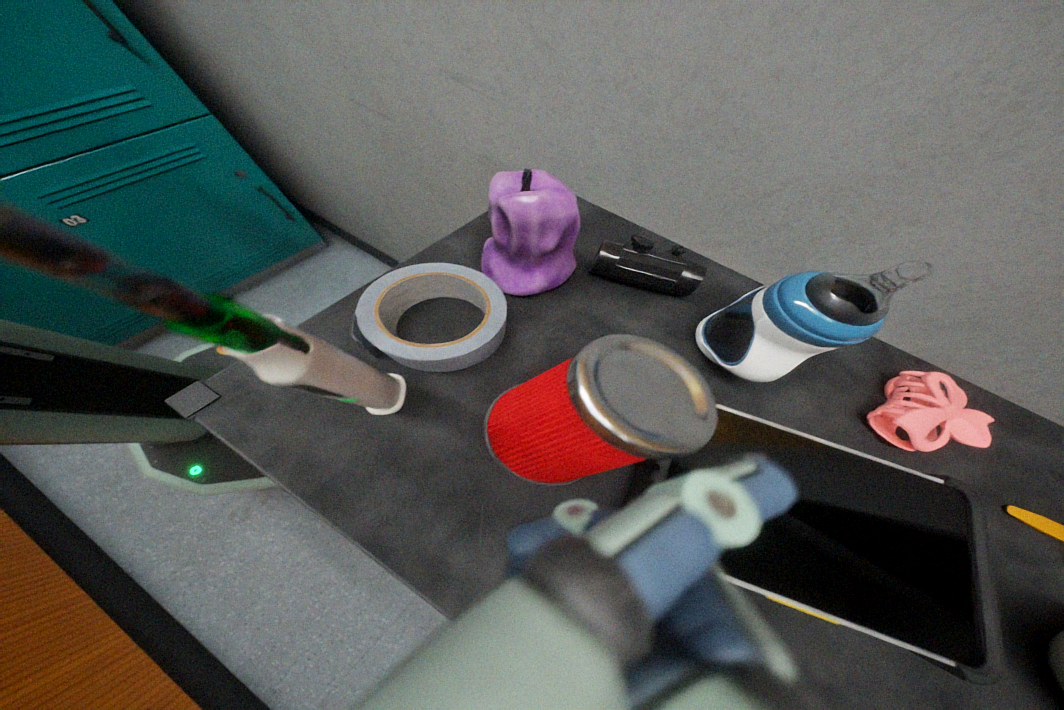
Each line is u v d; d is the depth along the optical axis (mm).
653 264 290
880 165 254
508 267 281
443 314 288
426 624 781
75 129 625
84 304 836
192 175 804
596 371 132
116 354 551
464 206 631
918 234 278
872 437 273
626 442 115
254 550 816
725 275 344
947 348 348
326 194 1002
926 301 320
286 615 765
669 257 294
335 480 220
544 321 295
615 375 136
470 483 227
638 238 289
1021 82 190
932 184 247
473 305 296
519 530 78
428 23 358
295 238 1135
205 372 719
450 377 262
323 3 411
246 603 768
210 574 786
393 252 1128
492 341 243
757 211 335
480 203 594
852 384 295
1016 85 192
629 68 291
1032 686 203
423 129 509
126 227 785
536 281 282
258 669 719
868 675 198
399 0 354
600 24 275
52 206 675
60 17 532
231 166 848
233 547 815
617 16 265
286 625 757
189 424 663
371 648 752
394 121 531
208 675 682
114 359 546
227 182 868
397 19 374
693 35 250
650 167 358
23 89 555
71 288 794
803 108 251
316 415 238
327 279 1211
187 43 685
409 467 228
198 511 842
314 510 212
